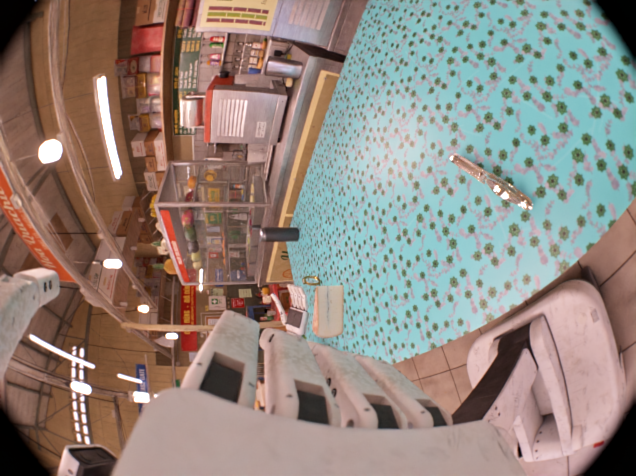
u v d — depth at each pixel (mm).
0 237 1119
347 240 633
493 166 240
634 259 214
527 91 167
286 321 783
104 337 3425
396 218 443
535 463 300
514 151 206
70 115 1908
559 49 98
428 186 360
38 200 2044
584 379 200
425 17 286
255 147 3027
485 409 261
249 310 4712
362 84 529
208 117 866
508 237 225
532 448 245
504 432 177
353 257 603
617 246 296
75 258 3419
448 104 297
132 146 2617
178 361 3861
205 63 2362
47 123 1700
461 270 297
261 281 1830
